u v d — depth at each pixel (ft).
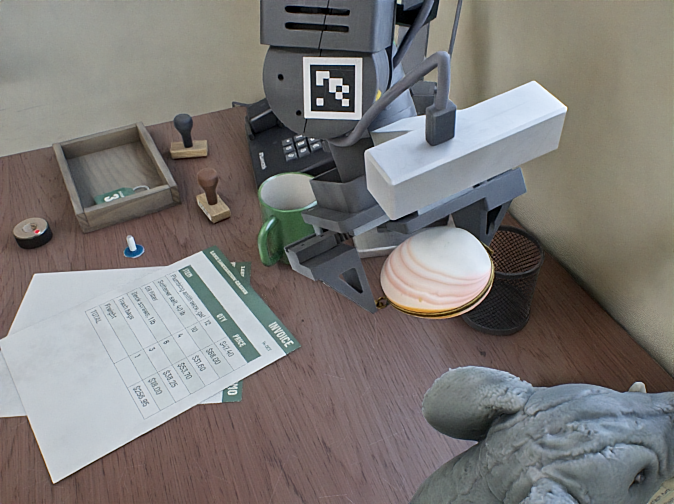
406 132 1.016
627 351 2.324
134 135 3.400
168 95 4.644
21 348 2.409
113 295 2.600
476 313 2.368
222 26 4.478
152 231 2.903
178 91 4.653
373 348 2.365
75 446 2.095
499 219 1.353
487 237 1.368
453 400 1.502
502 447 1.405
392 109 1.196
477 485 1.462
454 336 2.396
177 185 3.160
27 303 2.588
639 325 2.381
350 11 0.932
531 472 1.323
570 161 2.490
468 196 1.260
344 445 2.073
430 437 2.086
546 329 2.410
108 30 4.214
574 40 2.291
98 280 2.674
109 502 1.958
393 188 0.875
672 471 1.329
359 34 0.941
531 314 2.467
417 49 2.358
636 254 2.292
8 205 3.076
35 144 4.507
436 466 2.011
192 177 3.207
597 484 1.275
